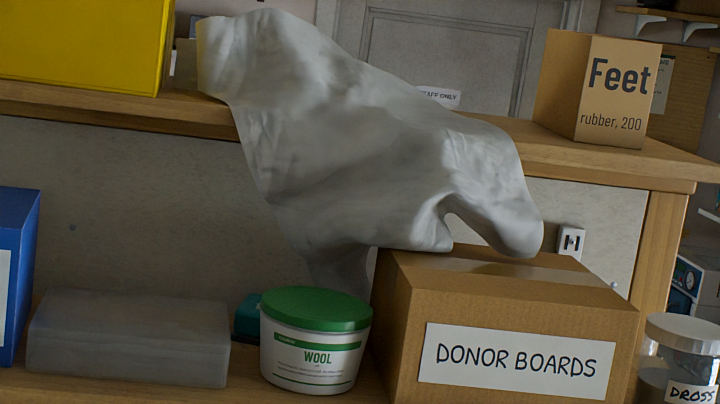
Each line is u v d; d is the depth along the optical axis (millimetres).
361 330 893
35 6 958
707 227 3816
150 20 965
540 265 991
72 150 1042
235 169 1059
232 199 1065
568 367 881
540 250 1103
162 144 1048
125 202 1057
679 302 3469
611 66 1057
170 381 879
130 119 1037
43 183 1047
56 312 1009
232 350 970
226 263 1079
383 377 935
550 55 1175
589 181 1088
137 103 978
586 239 1104
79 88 973
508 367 878
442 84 3743
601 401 890
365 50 3704
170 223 1065
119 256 1068
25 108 1026
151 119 1038
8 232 839
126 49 969
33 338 934
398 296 910
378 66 3712
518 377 880
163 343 964
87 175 1049
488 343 872
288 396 880
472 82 3751
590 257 1109
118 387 852
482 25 3708
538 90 1204
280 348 885
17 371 857
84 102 974
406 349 869
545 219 1096
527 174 1082
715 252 3681
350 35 3675
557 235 1101
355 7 3656
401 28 3691
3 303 850
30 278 965
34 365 874
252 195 1066
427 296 861
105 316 1016
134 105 978
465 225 1091
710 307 3414
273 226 1075
